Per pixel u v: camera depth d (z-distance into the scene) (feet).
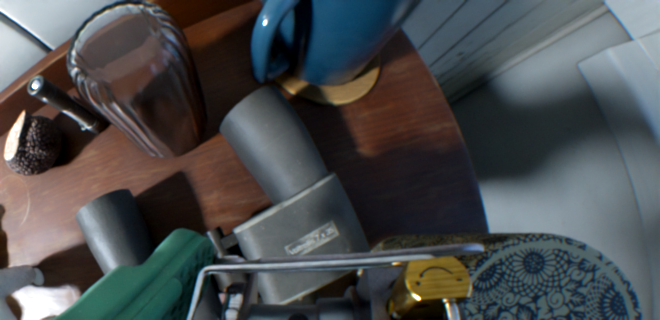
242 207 0.433
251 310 0.170
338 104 0.251
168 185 0.549
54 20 0.530
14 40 0.585
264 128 0.292
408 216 0.168
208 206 0.486
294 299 0.274
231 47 0.398
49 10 0.494
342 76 0.204
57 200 0.781
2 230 0.964
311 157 0.250
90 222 0.532
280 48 0.270
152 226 0.580
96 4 0.480
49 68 0.622
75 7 0.490
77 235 0.732
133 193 0.612
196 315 0.390
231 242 0.372
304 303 0.274
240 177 0.433
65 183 0.759
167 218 0.554
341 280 0.279
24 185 0.880
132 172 0.611
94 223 0.524
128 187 0.621
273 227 0.300
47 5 0.477
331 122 0.274
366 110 0.210
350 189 0.262
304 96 0.299
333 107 0.264
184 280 0.179
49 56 0.603
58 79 0.675
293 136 0.261
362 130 0.225
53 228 0.793
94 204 0.522
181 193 0.528
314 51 0.200
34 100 0.768
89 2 0.474
